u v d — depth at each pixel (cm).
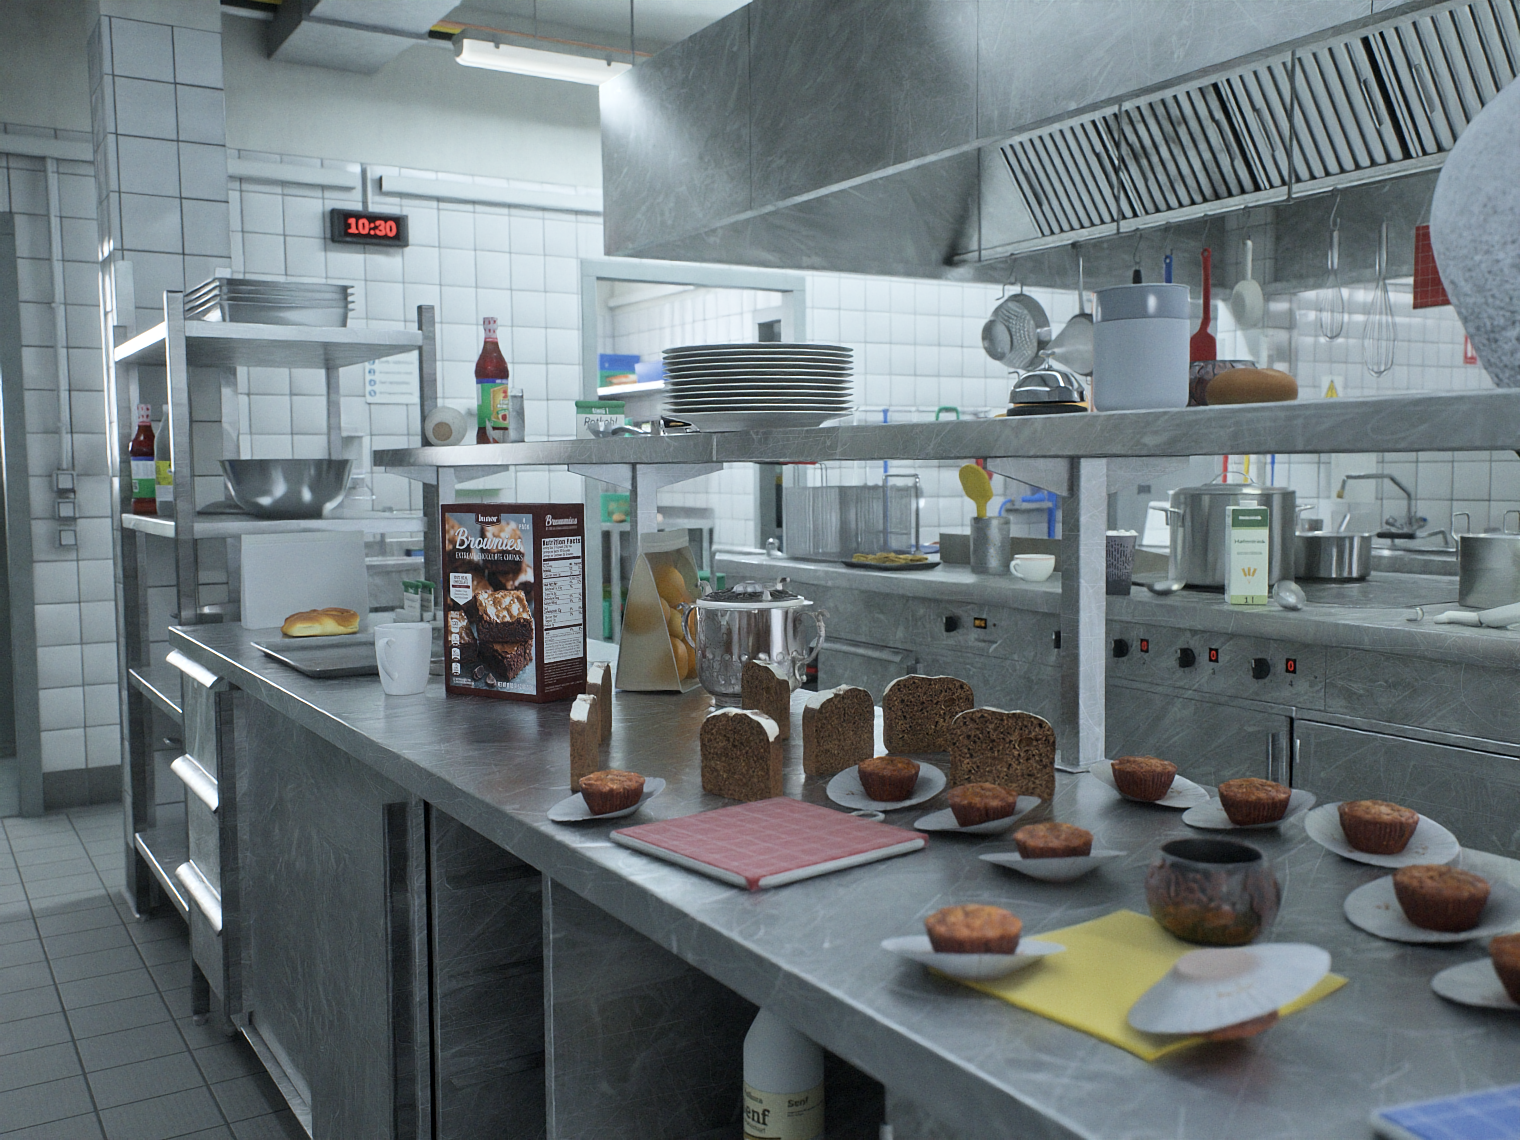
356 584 314.0
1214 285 651.6
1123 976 91.2
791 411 179.4
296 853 233.8
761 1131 131.0
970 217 541.1
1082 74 293.7
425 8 478.4
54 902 409.4
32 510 505.5
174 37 387.8
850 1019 88.1
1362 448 106.4
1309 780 269.5
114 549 410.1
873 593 386.8
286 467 329.2
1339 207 606.4
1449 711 244.7
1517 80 108.7
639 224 468.1
